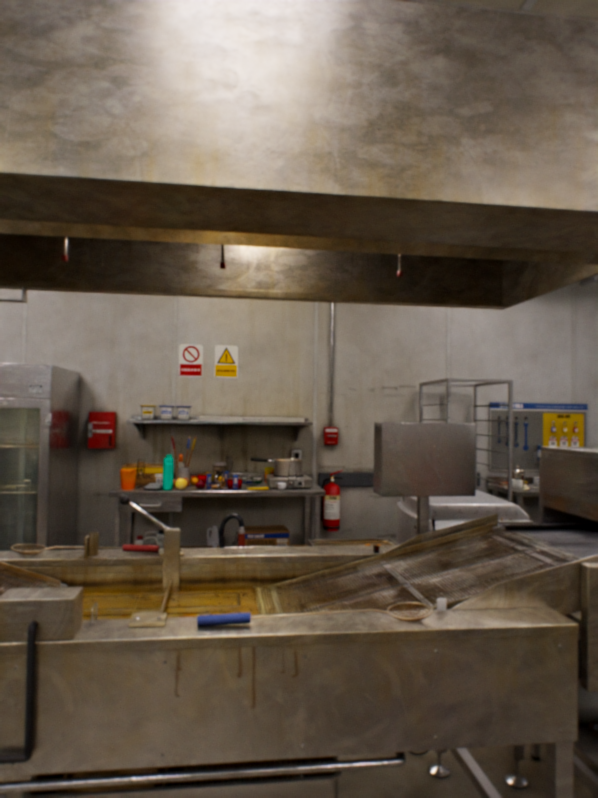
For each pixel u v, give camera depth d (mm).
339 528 4940
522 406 5312
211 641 1411
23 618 1361
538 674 1523
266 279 2548
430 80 1364
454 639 1496
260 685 1429
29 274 2419
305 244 1797
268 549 2334
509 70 1390
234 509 4964
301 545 4758
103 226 1696
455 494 2371
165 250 2494
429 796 2248
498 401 5300
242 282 2533
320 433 5078
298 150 1318
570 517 2412
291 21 1324
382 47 1351
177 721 1401
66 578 2137
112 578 2158
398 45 1356
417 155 1355
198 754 1405
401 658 1477
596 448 2416
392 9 1356
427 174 1357
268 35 1316
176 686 1403
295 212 1546
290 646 1441
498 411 5281
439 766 2401
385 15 1354
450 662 1493
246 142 1303
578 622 1947
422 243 1818
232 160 1298
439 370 5235
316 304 5102
